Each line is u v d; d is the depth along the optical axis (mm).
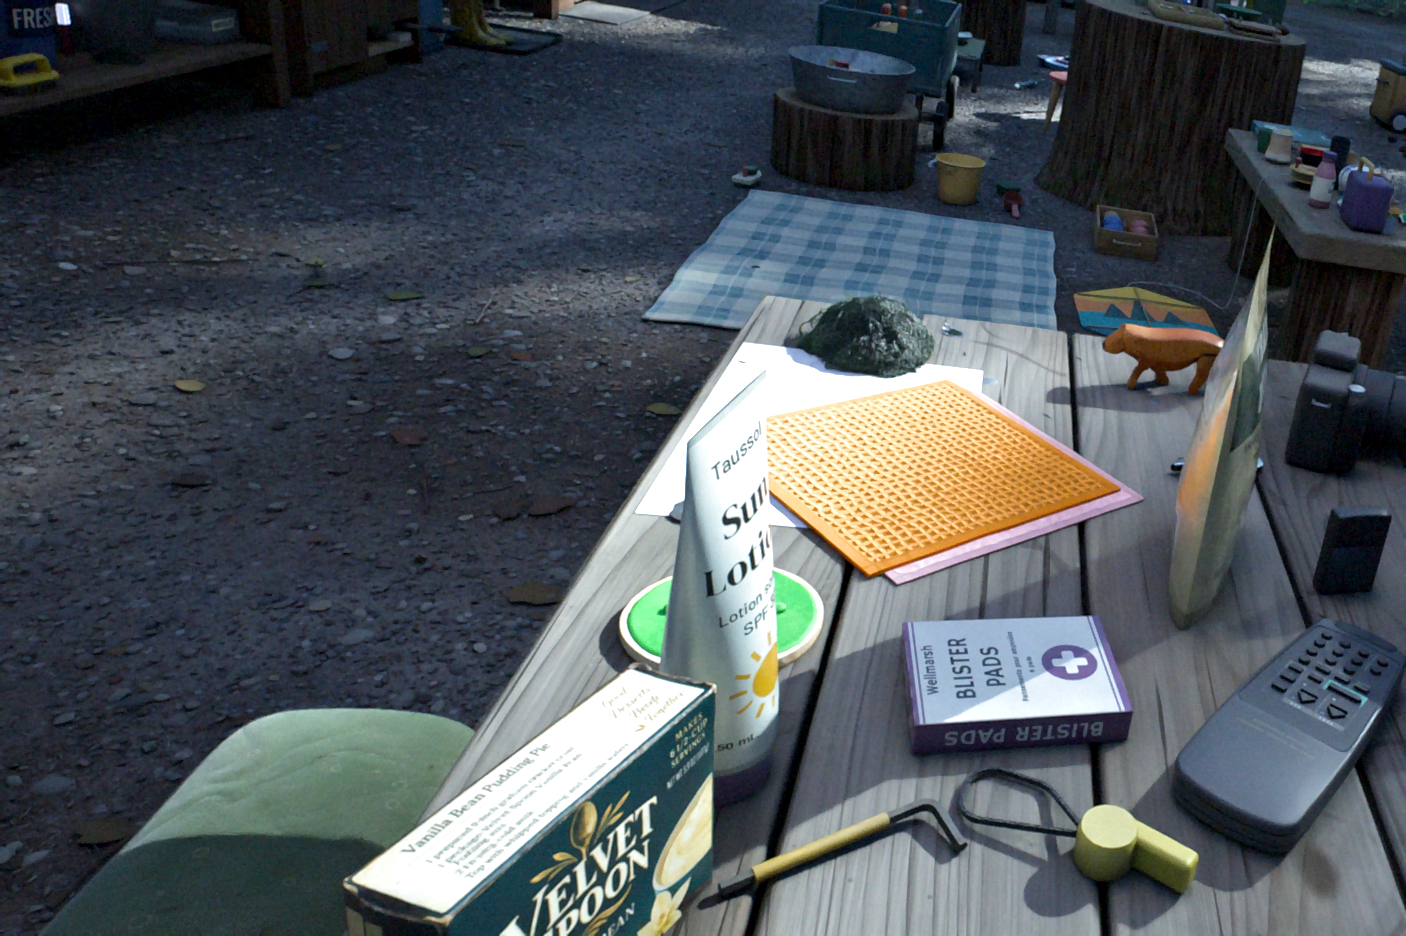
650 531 619
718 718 436
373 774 827
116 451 1865
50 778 1291
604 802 347
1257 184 3473
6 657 1437
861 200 3951
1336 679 582
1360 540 685
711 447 398
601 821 347
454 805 328
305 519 1800
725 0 7475
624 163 3819
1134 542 706
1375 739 576
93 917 696
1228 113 4252
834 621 602
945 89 6107
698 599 410
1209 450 598
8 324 2153
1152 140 4257
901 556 636
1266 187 3350
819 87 3938
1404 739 580
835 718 516
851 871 441
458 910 298
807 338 869
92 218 2646
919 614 598
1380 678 590
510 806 331
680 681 397
